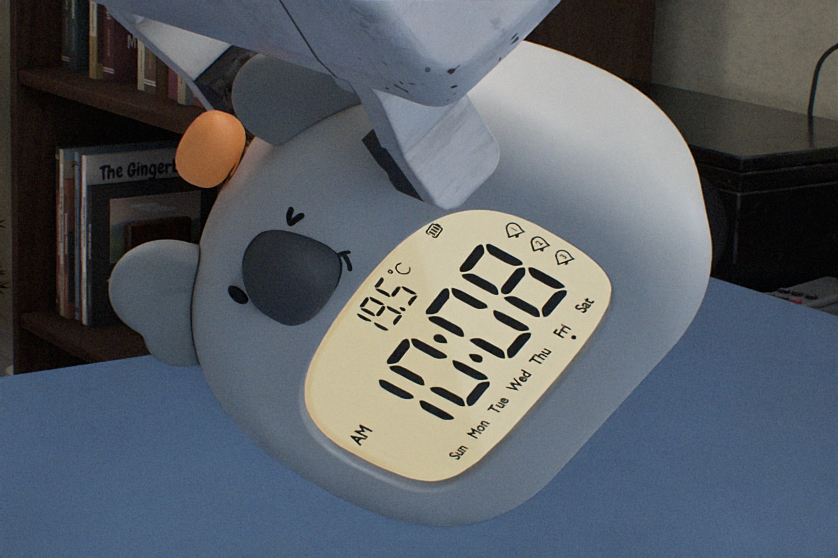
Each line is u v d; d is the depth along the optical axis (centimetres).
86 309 281.6
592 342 42.6
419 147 37.9
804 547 89.6
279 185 41.6
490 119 40.2
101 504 91.8
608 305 42.2
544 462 45.0
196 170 43.3
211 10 36.4
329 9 31.8
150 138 292.4
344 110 40.9
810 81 206.3
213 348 44.2
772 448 103.2
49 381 110.0
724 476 98.7
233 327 43.6
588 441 103.3
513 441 44.6
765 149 170.7
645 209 40.8
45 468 96.2
